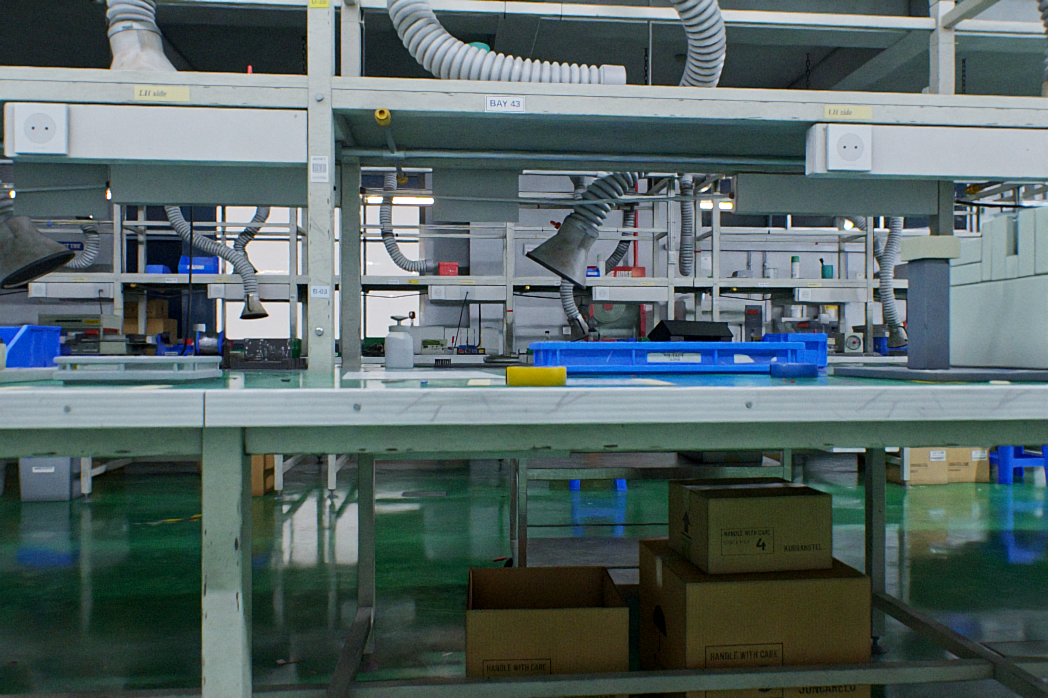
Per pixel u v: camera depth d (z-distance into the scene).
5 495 4.568
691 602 1.690
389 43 6.704
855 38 5.853
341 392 0.742
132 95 1.332
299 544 3.408
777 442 0.846
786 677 1.644
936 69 1.887
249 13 5.415
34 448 0.778
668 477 2.285
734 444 0.841
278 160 1.351
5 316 7.731
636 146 1.757
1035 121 1.476
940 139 1.457
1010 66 7.252
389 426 0.809
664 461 2.398
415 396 0.748
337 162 1.757
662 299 5.112
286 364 1.605
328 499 4.440
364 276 4.945
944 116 1.460
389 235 5.108
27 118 1.305
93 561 3.135
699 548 1.794
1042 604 2.599
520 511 2.256
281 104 1.354
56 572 2.979
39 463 4.358
